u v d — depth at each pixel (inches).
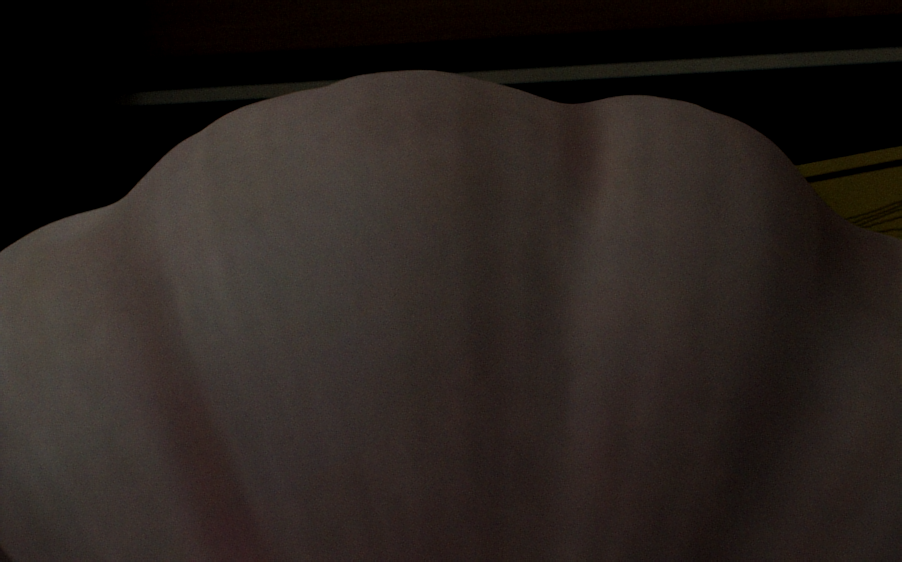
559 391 3.44
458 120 3.71
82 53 16.92
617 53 16.94
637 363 3.45
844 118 16.64
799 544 3.45
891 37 16.74
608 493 3.37
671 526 3.37
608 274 3.53
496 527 3.35
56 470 3.51
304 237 3.55
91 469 3.49
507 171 3.64
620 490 3.38
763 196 3.69
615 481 3.38
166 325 3.57
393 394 3.40
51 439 3.54
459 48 17.09
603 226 3.59
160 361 3.55
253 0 17.39
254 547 3.38
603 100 3.98
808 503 3.48
